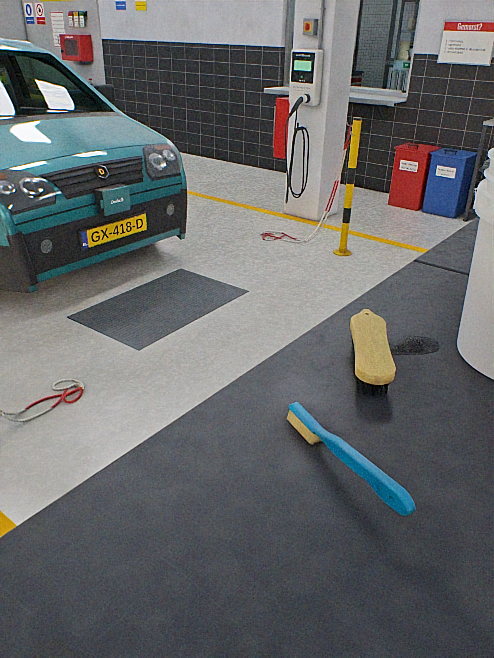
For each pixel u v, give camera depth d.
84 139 3.563
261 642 0.546
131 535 0.658
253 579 0.609
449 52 5.160
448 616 0.576
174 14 6.966
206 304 3.479
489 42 4.928
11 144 3.277
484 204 0.929
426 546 0.654
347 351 1.052
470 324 0.999
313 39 4.458
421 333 1.123
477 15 4.921
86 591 0.590
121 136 3.770
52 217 3.123
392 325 1.151
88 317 3.282
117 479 0.739
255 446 0.805
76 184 3.230
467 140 5.352
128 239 3.598
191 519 0.682
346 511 0.699
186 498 0.712
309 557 0.637
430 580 0.613
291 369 0.991
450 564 0.633
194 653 0.535
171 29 7.081
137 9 7.303
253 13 6.282
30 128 3.520
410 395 0.929
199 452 0.790
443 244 1.608
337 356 1.035
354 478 0.752
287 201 4.858
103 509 0.692
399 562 0.633
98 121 3.915
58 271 3.249
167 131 7.764
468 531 0.676
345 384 0.953
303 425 0.823
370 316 1.077
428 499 0.721
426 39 5.256
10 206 2.935
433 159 5.184
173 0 6.898
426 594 0.598
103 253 3.474
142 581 0.603
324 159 4.841
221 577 0.610
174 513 0.689
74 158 3.325
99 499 0.706
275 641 0.547
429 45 5.259
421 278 1.378
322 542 0.656
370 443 0.817
